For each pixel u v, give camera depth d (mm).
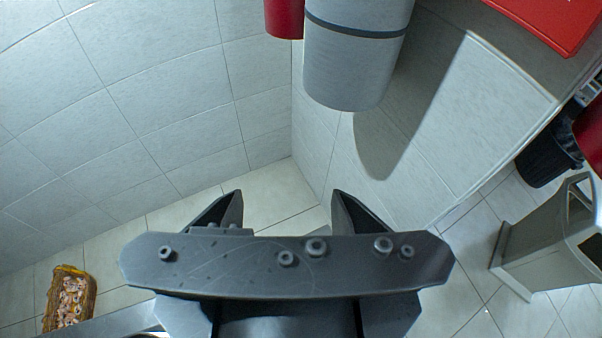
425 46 383
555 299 983
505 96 281
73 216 988
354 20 294
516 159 1592
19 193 691
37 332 815
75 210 968
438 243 72
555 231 754
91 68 579
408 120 515
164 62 718
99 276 1073
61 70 518
